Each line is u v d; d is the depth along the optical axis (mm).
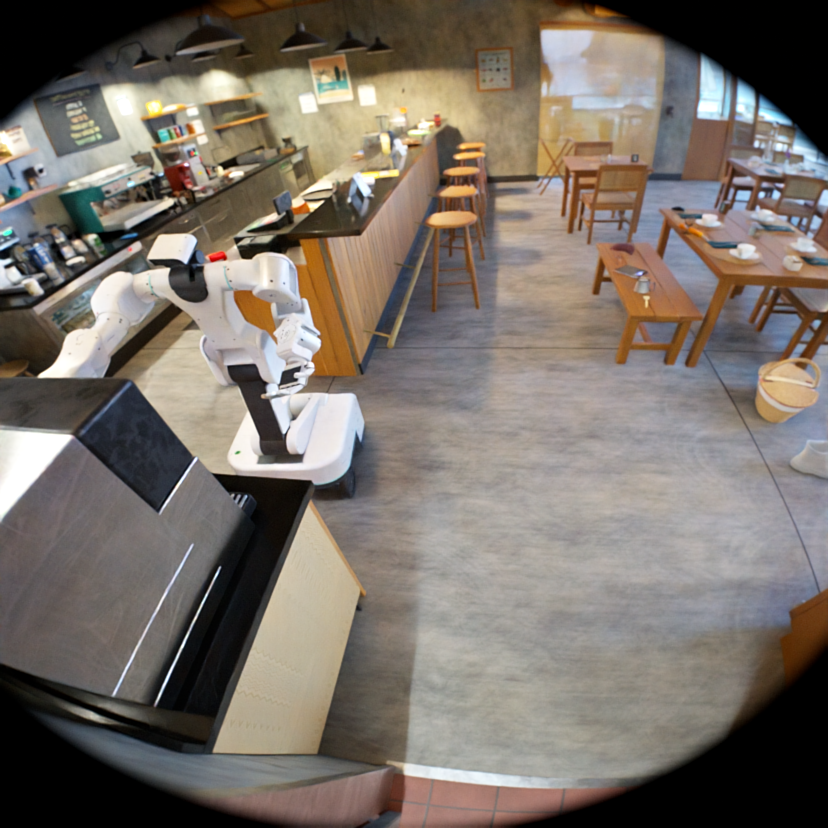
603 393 2485
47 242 2989
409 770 1214
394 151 3571
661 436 2183
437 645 1535
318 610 1221
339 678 1475
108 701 726
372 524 1979
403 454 2292
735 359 2586
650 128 5297
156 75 3960
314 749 1188
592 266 3779
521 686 1387
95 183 3094
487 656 1483
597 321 3077
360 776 812
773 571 1554
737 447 2061
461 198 3485
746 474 1931
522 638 1517
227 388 2939
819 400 2226
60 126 3042
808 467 1850
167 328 3757
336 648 1383
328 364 2837
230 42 1779
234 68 5267
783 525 1699
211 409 2778
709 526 1758
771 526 1707
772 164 3804
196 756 612
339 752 1278
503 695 1372
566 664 1424
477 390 2631
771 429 2118
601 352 2788
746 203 4881
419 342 3116
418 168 4571
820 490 1795
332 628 1342
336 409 2089
